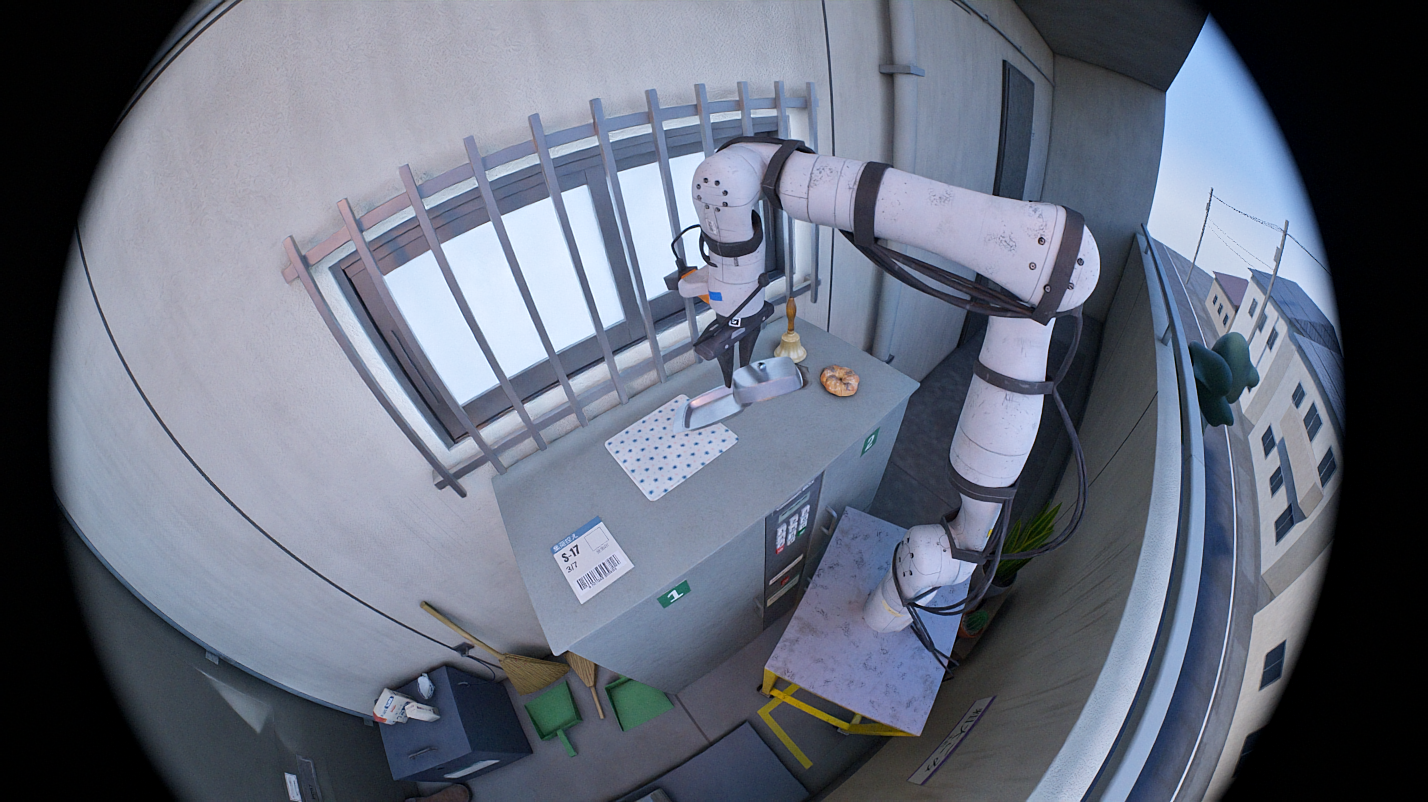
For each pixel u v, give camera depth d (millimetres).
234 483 377
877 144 913
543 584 577
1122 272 1936
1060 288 195
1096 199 1850
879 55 718
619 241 708
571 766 1005
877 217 274
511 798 883
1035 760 240
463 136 422
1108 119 1285
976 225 221
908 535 474
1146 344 785
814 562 1088
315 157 288
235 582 408
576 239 666
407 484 662
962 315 2151
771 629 1343
